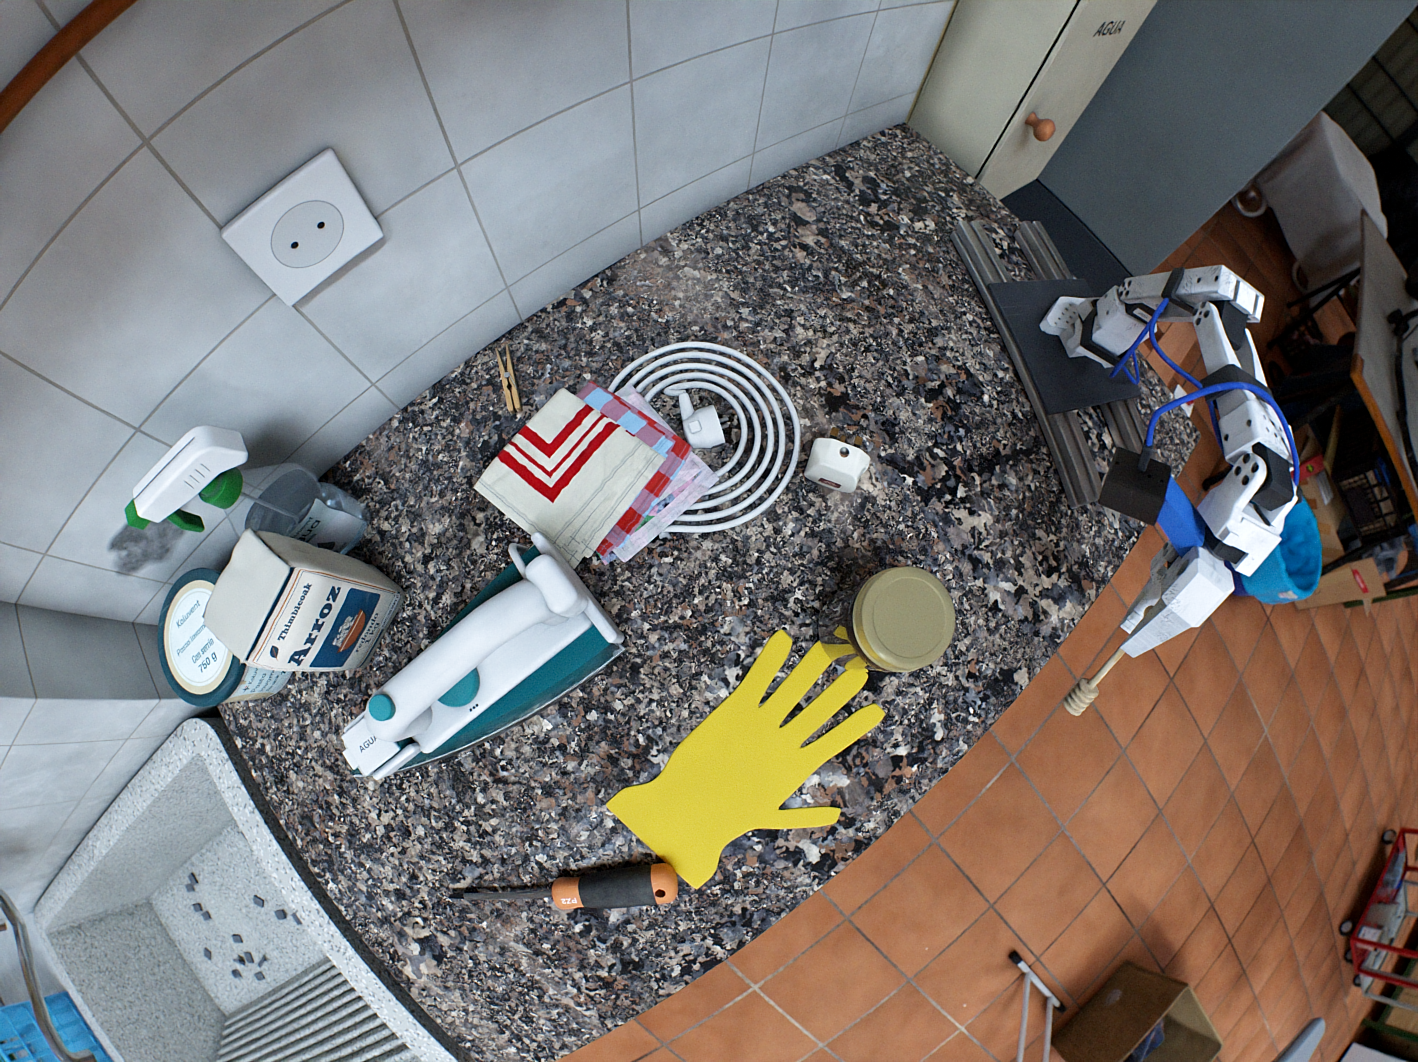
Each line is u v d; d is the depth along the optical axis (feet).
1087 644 4.496
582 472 1.547
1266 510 0.803
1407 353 2.964
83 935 1.145
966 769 4.197
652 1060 3.446
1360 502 3.162
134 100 0.387
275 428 1.235
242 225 0.726
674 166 1.516
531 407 1.634
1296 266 6.023
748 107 1.456
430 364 1.540
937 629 1.154
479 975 1.235
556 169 1.239
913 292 1.817
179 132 0.501
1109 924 3.845
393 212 1.012
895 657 1.131
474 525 1.543
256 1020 1.567
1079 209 2.605
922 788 1.443
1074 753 4.257
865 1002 3.665
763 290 1.775
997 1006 3.644
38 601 0.795
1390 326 3.001
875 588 1.165
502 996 1.223
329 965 1.785
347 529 1.411
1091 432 1.742
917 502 1.635
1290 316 5.986
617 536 1.518
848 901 3.900
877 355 1.743
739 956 3.749
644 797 1.396
